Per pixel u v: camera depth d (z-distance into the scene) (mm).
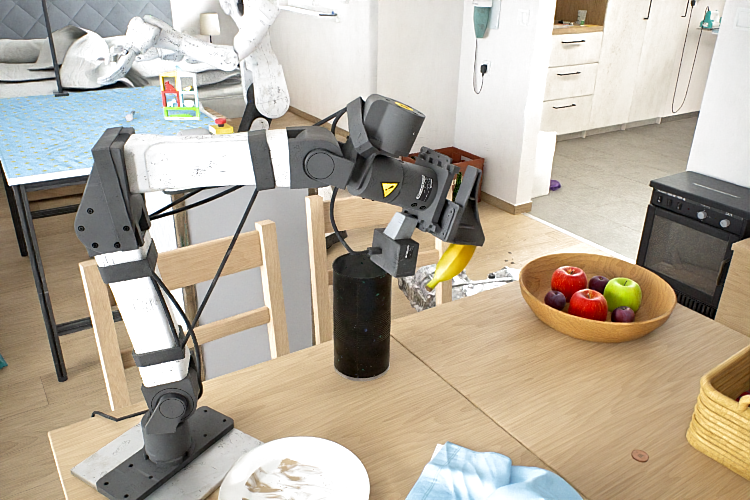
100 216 721
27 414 2156
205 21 5857
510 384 1118
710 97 2718
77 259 3211
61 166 2089
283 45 5964
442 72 3940
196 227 1675
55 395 2249
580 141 5399
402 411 1047
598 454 967
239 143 737
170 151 724
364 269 1134
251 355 1919
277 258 1485
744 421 904
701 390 964
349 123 765
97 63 4438
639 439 998
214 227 1701
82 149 2264
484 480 884
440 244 1813
